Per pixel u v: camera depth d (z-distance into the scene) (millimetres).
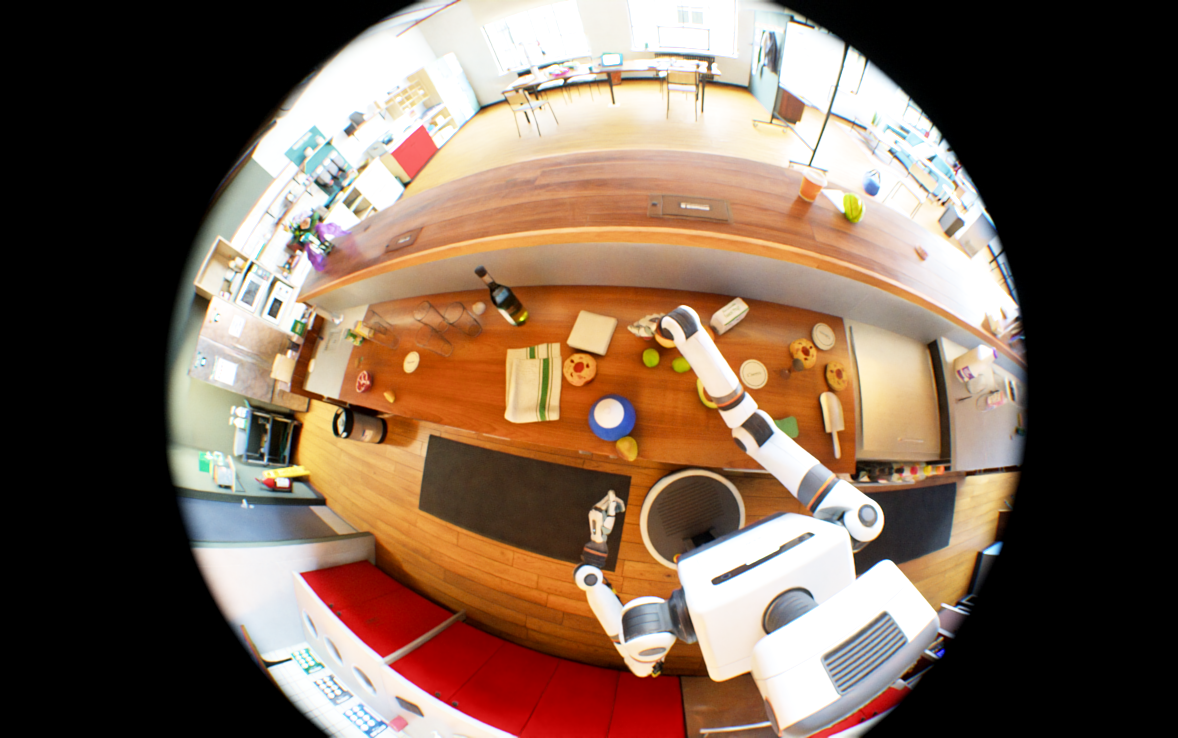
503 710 674
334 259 1020
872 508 308
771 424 545
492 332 968
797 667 117
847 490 362
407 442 1848
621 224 645
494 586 1479
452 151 3232
